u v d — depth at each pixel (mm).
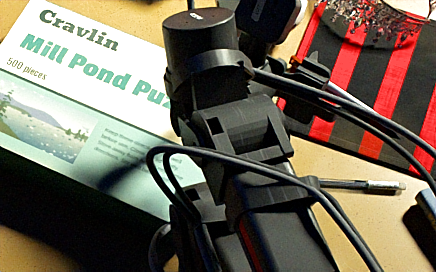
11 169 1151
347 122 1173
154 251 907
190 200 933
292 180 827
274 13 944
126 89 1152
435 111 1175
